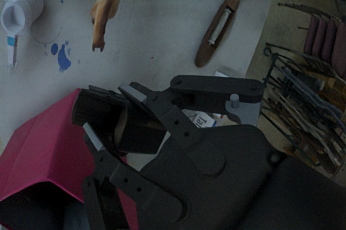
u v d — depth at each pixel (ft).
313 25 2.857
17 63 0.948
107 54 1.194
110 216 0.266
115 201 0.323
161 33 1.240
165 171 0.259
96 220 0.245
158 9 1.137
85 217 1.212
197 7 1.206
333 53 2.325
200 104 0.380
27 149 0.732
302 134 3.321
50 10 0.875
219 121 1.894
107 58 1.209
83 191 0.292
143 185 0.238
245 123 0.270
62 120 0.817
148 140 0.449
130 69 1.310
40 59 1.019
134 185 0.244
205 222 0.191
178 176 0.246
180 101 0.369
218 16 1.224
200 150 0.227
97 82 1.273
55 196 1.323
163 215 0.193
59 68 1.110
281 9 3.976
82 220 1.190
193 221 0.198
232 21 1.347
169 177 0.251
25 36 0.884
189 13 1.216
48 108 1.159
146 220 0.222
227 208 0.191
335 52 2.264
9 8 0.567
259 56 4.607
